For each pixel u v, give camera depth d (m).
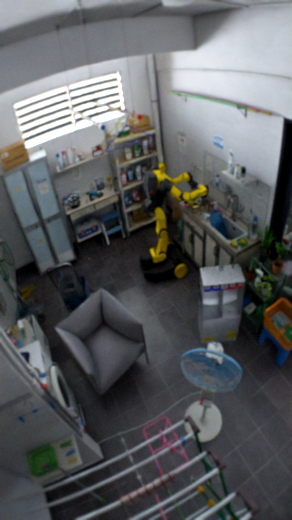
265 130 2.223
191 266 3.922
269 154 2.299
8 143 3.209
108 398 2.623
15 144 3.075
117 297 3.662
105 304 2.657
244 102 2.320
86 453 1.889
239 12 1.814
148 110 3.995
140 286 3.759
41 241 3.834
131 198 4.611
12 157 3.034
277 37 1.619
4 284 3.361
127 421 2.425
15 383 1.086
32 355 1.937
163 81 3.544
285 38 1.557
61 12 1.325
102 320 2.743
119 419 2.447
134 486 1.962
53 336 3.288
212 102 2.771
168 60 3.196
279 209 2.513
